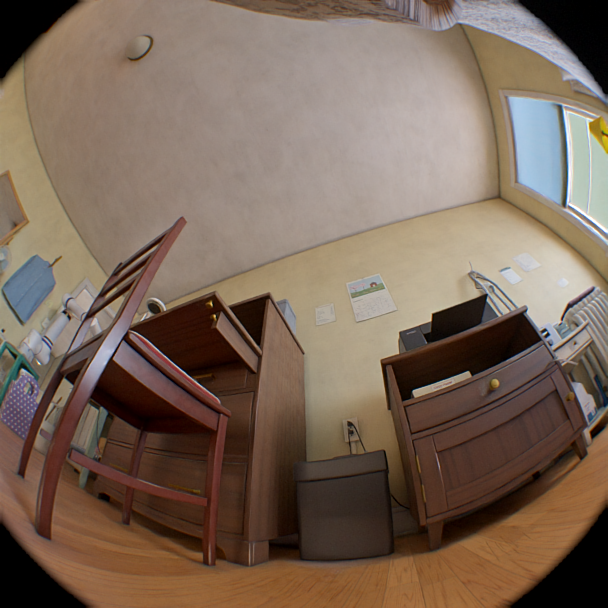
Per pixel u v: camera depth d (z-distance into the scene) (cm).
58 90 70.9
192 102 142.2
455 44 82.7
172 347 82.9
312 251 239.5
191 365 90.4
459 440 43.0
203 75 125.5
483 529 22.7
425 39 89.9
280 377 94.7
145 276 46.8
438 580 10.3
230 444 61.0
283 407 87.6
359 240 222.3
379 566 25.2
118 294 51.7
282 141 174.7
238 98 145.6
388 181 196.8
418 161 180.5
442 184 192.7
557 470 23.9
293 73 132.2
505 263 126.7
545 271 102.3
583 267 79.8
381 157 181.9
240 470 53.4
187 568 19.9
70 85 77.0
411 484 45.4
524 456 28.9
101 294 63.7
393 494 67.7
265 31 100.2
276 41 108.8
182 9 62.6
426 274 153.7
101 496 52.9
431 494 36.2
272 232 233.1
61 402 222.0
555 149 72.3
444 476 38.4
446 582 8.6
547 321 81.8
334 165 189.3
